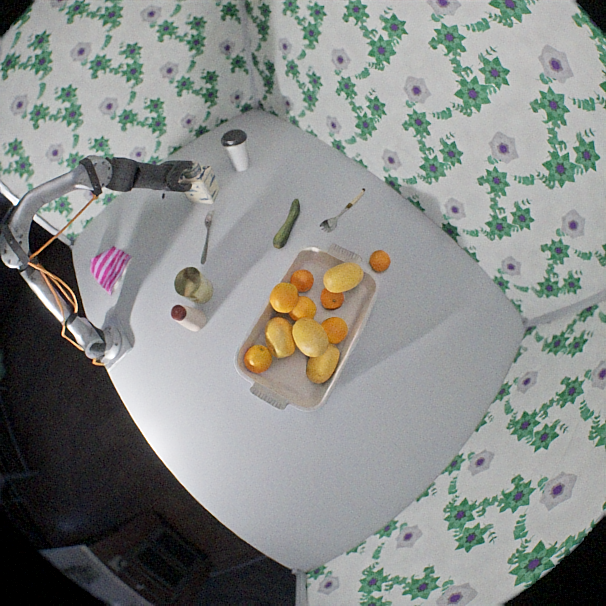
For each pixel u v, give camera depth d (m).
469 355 0.529
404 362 0.531
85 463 0.874
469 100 0.330
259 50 0.629
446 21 0.208
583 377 0.203
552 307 0.429
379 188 0.741
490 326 0.558
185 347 0.543
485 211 0.499
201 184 0.618
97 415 1.085
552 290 0.410
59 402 1.054
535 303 0.489
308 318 0.497
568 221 0.284
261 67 0.708
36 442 0.775
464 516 0.213
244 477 0.418
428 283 0.611
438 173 0.552
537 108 0.208
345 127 0.694
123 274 0.618
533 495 0.122
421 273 0.623
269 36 0.541
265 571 0.661
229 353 0.541
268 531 0.347
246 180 0.752
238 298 0.595
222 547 0.754
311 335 0.454
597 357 0.186
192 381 0.510
